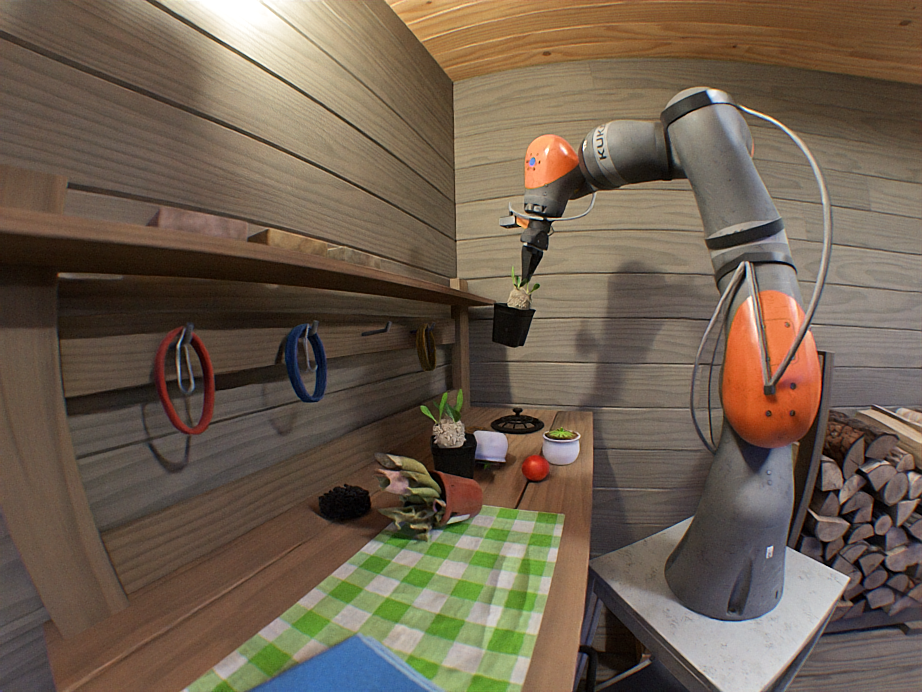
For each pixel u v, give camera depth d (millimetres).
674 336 1110
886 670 348
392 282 618
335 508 501
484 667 233
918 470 445
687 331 1089
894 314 685
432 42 974
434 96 1120
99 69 178
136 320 283
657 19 713
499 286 1333
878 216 664
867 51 439
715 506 402
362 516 528
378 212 854
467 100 1278
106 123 213
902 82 463
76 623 151
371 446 772
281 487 512
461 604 326
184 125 321
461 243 1369
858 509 546
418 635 276
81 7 127
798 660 304
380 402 898
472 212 1337
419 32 904
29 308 152
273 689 169
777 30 554
